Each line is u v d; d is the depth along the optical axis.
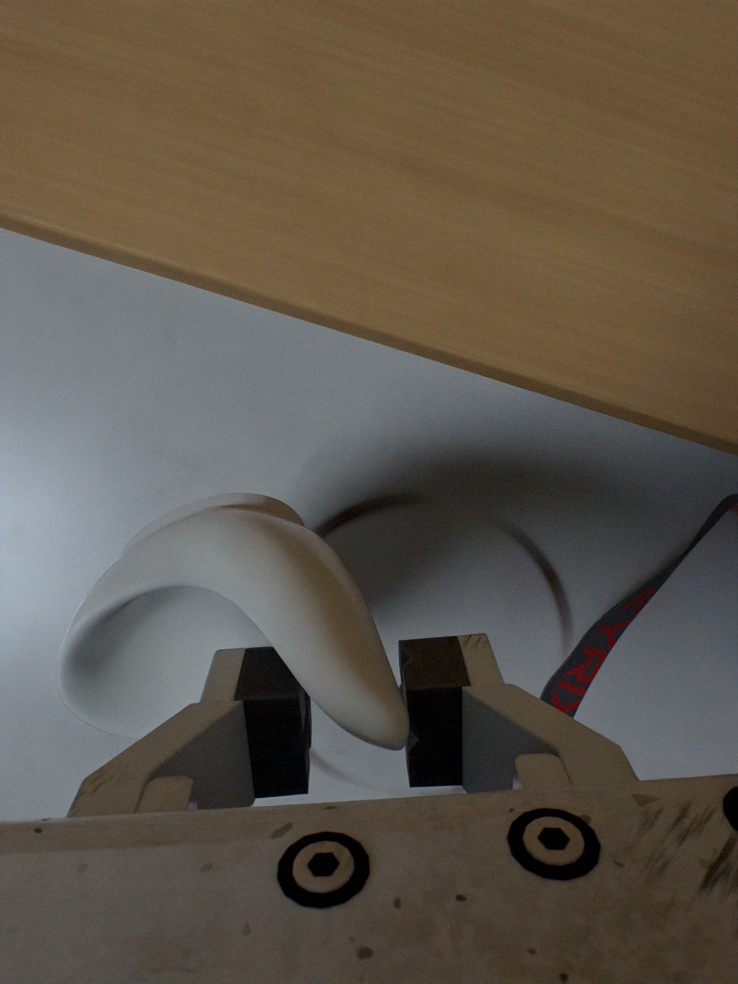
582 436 0.252
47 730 0.253
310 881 0.064
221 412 0.248
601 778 0.086
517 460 0.252
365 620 0.116
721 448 0.199
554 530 0.254
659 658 0.258
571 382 0.179
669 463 0.253
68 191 0.172
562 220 0.176
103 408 0.246
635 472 0.253
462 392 0.250
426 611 0.254
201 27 0.170
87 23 0.169
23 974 0.057
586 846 0.067
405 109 0.173
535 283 0.176
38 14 0.169
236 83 0.171
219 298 0.245
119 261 0.191
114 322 0.244
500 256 0.176
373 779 0.258
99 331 0.245
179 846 0.069
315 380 0.248
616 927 0.059
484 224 0.175
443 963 0.057
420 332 0.177
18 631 0.251
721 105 0.175
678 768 0.261
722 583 0.257
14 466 0.247
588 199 0.175
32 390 0.245
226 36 0.170
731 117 0.175
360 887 0.064
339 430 0.249
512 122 0.174
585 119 0.174
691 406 0.180
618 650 0.257
